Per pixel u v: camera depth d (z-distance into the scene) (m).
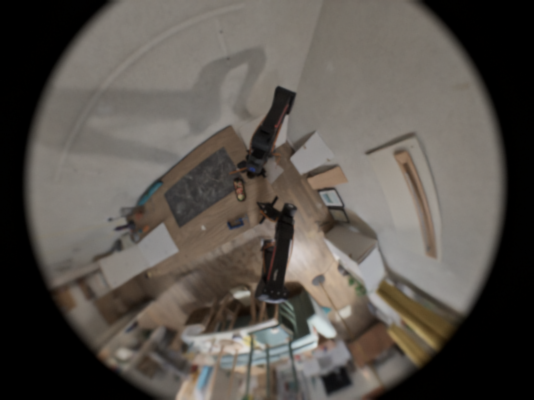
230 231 0.663
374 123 0.385
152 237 0.631
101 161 0.240
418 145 0.227
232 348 0.528
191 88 0.335
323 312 1.010
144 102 0.244
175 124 0.441
